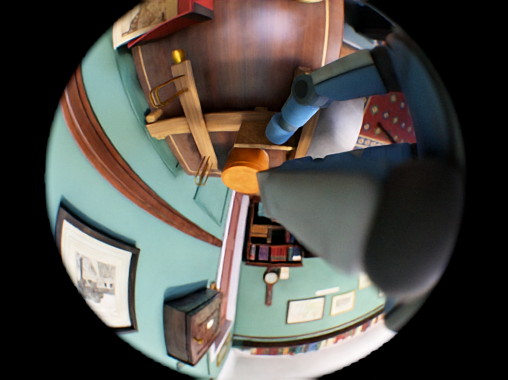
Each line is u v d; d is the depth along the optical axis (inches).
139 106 6.43
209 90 6.43
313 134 4.43
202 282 18.38
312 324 37.48
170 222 11.96
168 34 2.67
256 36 3.70
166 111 7.46
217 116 6.52
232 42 4.00
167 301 8.00
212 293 16.68
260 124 6.38
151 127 6.99
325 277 58.29
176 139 9.81
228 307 42.76
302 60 4.55
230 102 7.13
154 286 7.23
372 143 39.13
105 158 4.19
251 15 2.58
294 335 33.39
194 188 18.26
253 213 80.20
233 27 3.22
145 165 8.72
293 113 3.18
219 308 15.56
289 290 56.07
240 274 63.53
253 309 49.01
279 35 3.54
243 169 8.61
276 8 2.09
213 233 26.23
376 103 25.73
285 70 5.21
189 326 5.85
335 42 3.10
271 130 4.31
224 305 40.47
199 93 6.56
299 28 2.98
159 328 3.89
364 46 9.33
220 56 4.67
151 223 9.32
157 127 7.04
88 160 2.98
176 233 13.33
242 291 56.72
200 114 6.07
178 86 4.56
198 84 6.04
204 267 20.29
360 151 2.98
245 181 9.79
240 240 66.96
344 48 16.07
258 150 9.76
